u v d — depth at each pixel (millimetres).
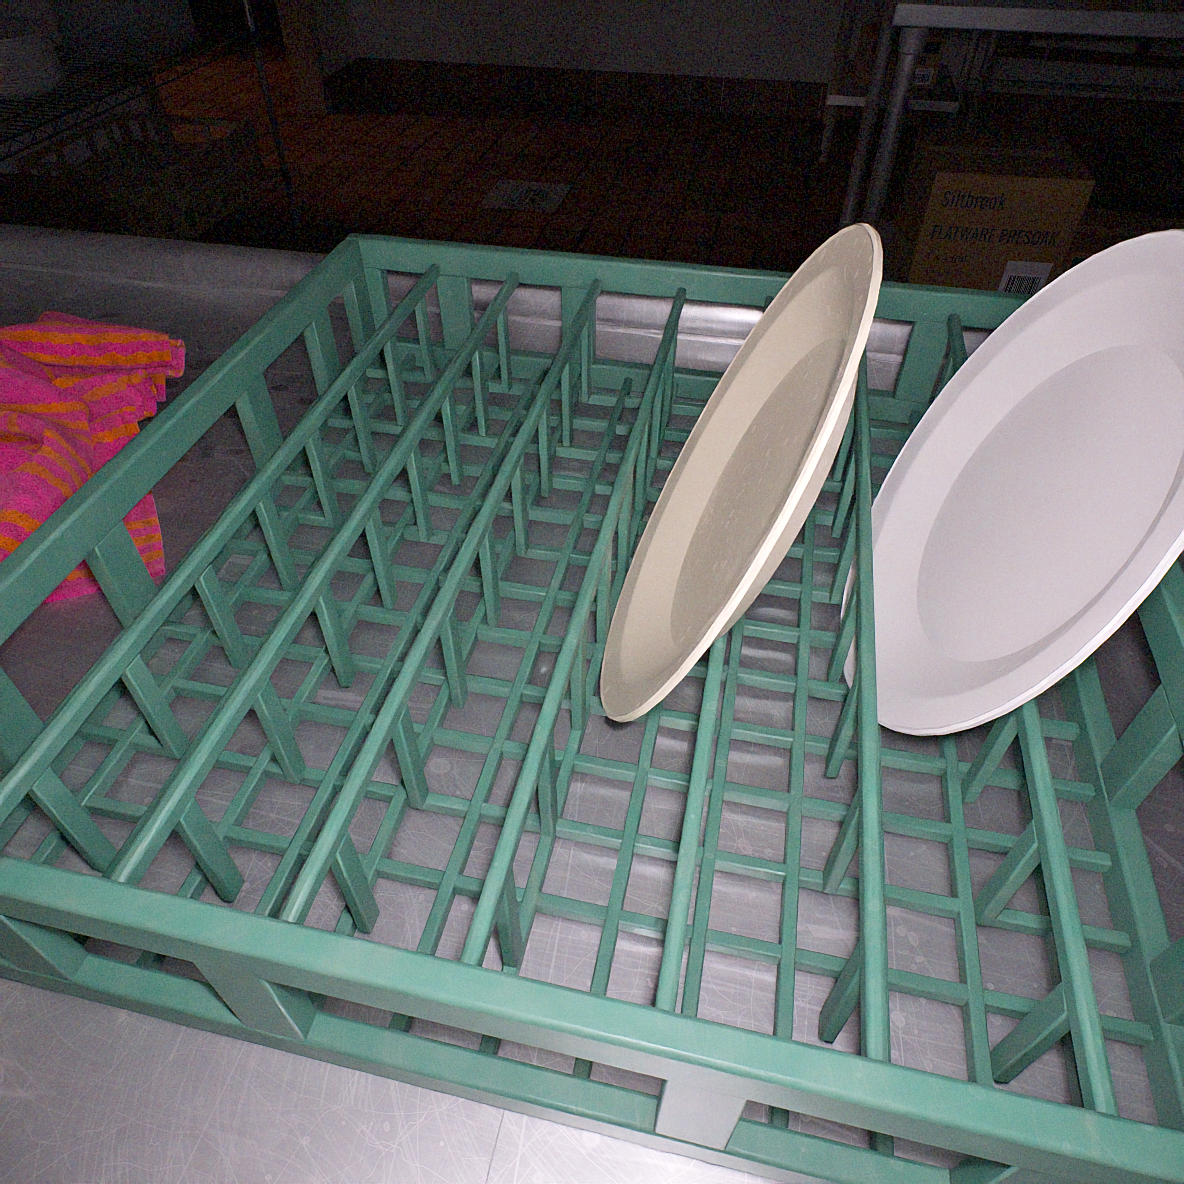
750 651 457
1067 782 383
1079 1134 210
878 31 3399
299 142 3800
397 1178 287
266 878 365
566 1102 286
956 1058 313
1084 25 1517
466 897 358
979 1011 313
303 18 3820
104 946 344
